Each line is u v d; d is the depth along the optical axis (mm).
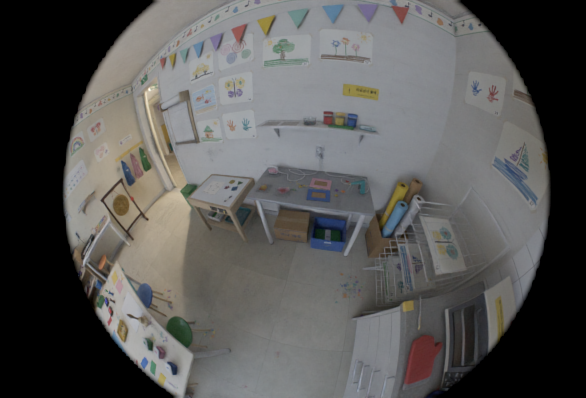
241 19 500
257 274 1221
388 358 260
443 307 270
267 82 879
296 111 1005
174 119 1123
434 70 525
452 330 152
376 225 1272
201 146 1355
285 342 735
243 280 1155
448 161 761
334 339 755
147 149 1569
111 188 804
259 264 1307
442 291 553
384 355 295
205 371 327
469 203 528
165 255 1169
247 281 1152
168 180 2103
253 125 1128
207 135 1252
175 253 1231
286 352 662
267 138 1191
